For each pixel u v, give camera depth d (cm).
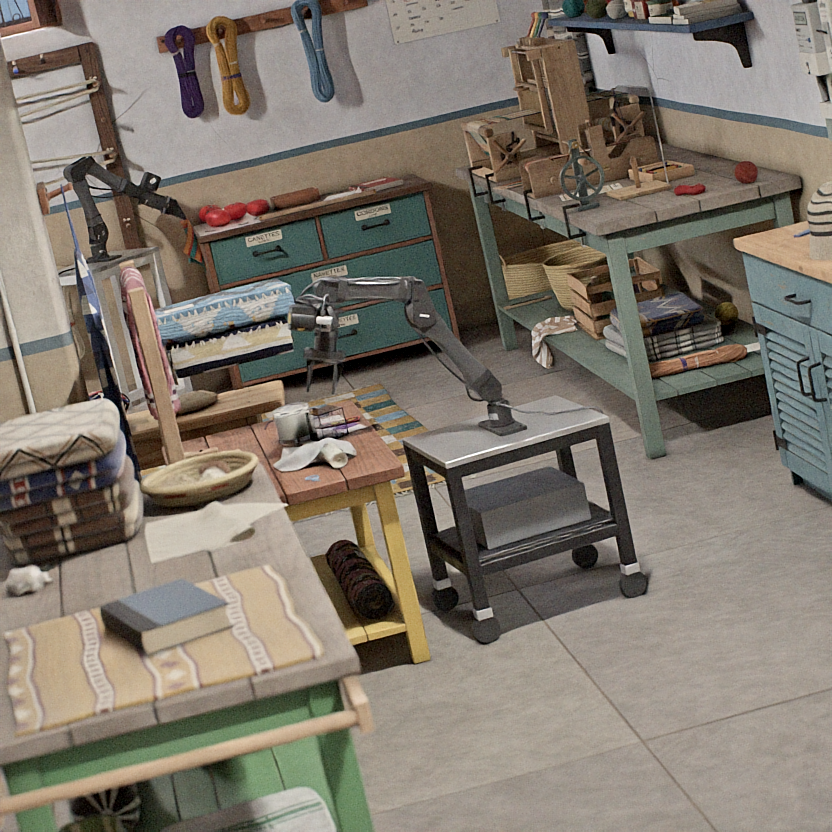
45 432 458.8
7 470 447.4
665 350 752.9
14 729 349.5
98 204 954.9
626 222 689.1
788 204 700.4
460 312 989.6
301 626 368.9
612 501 571.9
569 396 820.2
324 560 635.1
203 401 653.0
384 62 964.2
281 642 363.3
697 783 453.0
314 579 396.1
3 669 382.7
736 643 528.0
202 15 947.7
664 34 811.5
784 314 609.4
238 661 358.6
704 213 697.2
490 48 970.6
